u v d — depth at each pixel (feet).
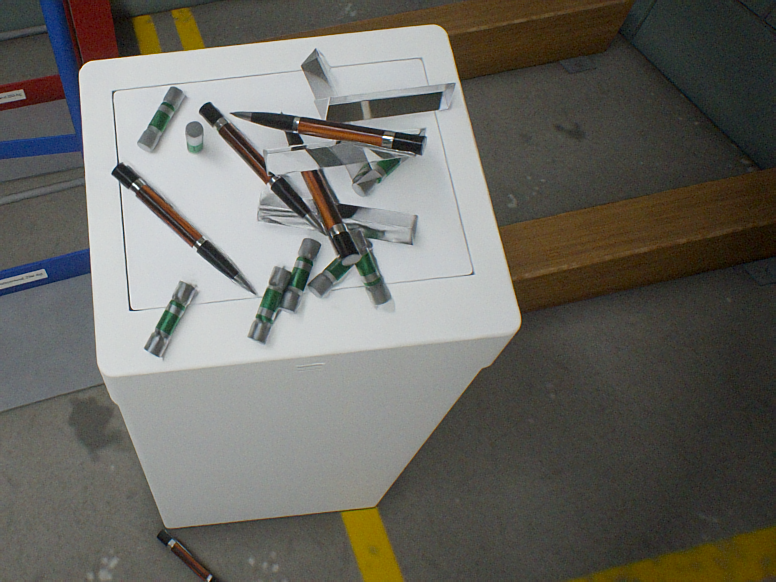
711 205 3.125
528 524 2.729
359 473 2.331
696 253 3.152
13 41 4.989
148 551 2.762
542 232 3.095
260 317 1.424
